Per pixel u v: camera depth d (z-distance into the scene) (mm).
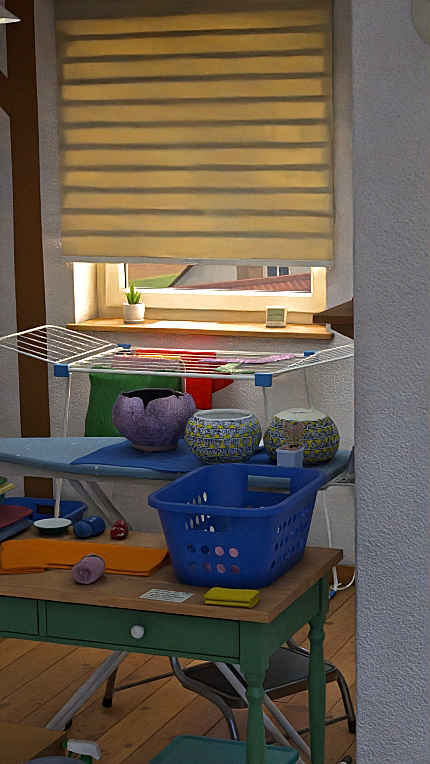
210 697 4589
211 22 6102
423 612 3782
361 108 3644
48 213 6502
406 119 3609
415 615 3791
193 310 6552
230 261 6206
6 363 6685
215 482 4015
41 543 4013
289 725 4431
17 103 6472
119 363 6091
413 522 3756
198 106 6172
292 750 4051
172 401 4347
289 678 4696
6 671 5374
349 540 6245
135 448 4421
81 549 3954
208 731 4823
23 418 6695
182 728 4850
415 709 3829
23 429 6703
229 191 6177
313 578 3779
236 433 4168
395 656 3826
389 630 3821
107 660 4470
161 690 5172
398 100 3609
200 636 3613
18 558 3921
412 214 3639
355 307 3726
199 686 4640
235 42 6079
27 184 6514
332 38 5951
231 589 3593
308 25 5964
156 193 6291
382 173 3650
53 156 6453
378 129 3637
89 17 6284
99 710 5009
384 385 3729
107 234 6395
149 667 5387
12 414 6713
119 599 3634
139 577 3779
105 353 6257
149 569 3802
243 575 3647
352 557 6252
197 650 3622
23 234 6557
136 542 4084
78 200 6420
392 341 3705
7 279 6620
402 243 3659
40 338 6605
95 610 3703
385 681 3846
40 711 5009
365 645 3850
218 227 6216
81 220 6429
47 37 6379
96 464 4291
